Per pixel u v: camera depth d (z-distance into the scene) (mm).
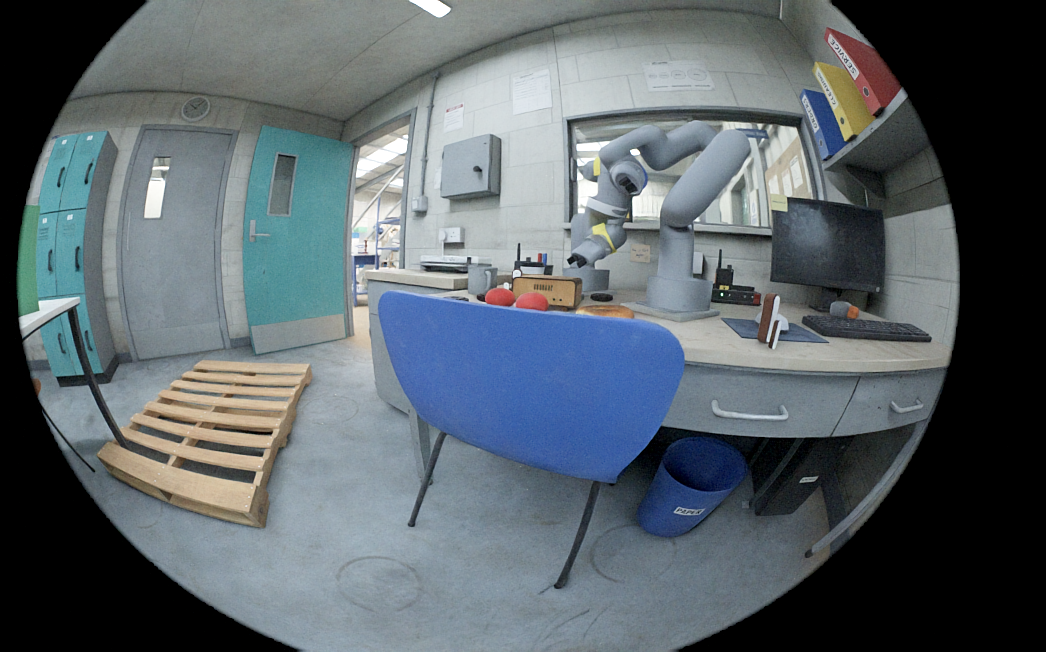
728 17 436
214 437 566
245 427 785
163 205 1067
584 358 272
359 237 7531
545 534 496
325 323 2096
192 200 1270
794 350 234
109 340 656
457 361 369
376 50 1186
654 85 804
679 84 742
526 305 474
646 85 825
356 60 1259
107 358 565
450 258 1155
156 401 584
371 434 983
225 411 838
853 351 164
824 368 178
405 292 400
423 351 406
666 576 225
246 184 1620
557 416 309
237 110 1335
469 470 814
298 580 186
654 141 482
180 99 850
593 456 300
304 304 1936
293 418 958
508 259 1289
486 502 648
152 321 1057
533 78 1108
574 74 991
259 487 448
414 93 1605
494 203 1308
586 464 314
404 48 1207
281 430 787
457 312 343
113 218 692
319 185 1914
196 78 777
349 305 2318
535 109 1129
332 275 2126
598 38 874
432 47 1225
